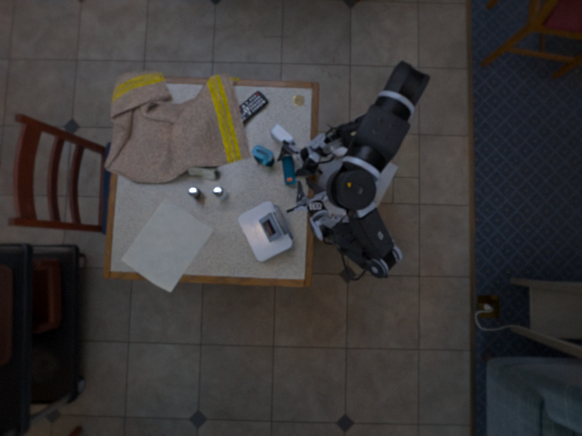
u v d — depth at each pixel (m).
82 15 2.227
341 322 2.096
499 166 2.159
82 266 2.081
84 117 2.182
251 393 2.069
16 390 1.573
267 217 1.271
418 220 2.137
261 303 2.104
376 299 2.105
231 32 2.218
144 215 1.387
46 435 2.053
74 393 1.899
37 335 1.938
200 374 2.076
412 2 2.231
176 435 2.053
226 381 2.073
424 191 2.149
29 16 2.227
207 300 2.105
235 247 1.379
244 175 1.398
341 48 2.211
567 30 1.746
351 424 2.056
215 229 1.383
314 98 1.418
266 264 1.374
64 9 2.230
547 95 2.190
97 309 2.102
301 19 2.224
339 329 2.094
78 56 2.208
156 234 1.382
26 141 1.323
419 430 2.054
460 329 2.093
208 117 1.372
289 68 2.202
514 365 1.811
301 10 2.228
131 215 1.387
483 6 2.230
